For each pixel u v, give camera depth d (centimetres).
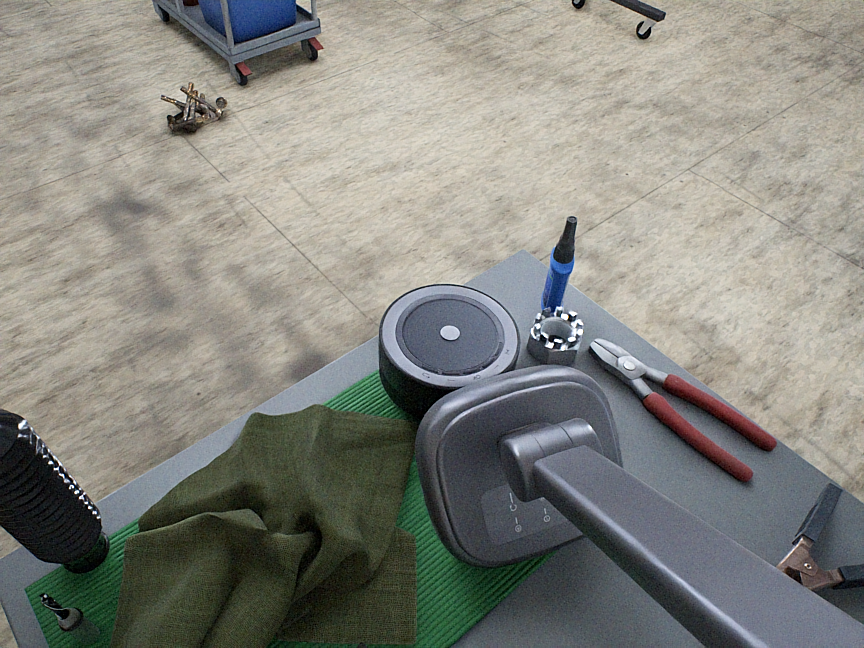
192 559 48.3
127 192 211.6
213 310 179.6
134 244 196.0
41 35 277.1
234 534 48.5
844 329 178.7
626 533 29.9
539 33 285.7
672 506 31.2
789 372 169.0
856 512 52.6
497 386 45.6
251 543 47.4
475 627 46.5
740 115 246.1
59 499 41.5
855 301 185.4
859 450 154.5
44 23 283.9
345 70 263.1
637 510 31.6
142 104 244.8
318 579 45.7
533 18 294.8
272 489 51.6
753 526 51.7
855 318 181.3
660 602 27.4
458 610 46.9
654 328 177.9
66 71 258.9
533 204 211.0
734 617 23.4
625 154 229.2
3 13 289.1
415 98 250.6
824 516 50.1
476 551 45.4
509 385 45.6
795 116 246.1
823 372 169.1
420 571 48.7
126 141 229.6
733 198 214.4
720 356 172.0
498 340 56.2
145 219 203.3
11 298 181.3
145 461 149.8
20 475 38.0
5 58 264.4
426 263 192.8
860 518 52.3
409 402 55.3
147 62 264.5
